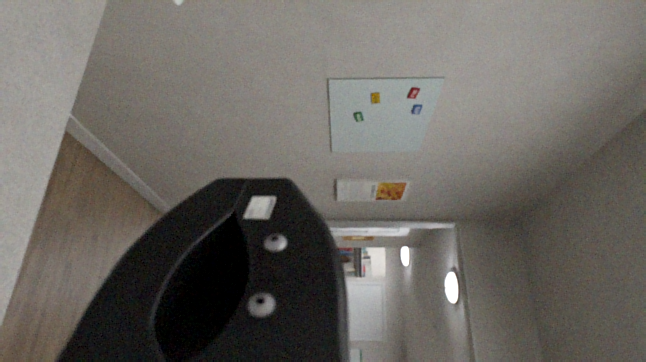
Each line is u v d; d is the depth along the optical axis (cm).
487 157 205.3
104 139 194.6
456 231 290.2
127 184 238.8
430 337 567.7
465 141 191.3
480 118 173.6
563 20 124.6
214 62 144.2
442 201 259.6
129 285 10.3
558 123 176.2
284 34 131.6
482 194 248.4
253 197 13.7
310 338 9.0
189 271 11.5
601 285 194.2
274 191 14.2
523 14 122.7
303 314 9.5
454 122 176.7
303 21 126.5
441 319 505.0
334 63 143.7
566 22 125.3
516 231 285.1
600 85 152.5
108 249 219.1
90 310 9.7
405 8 121.4
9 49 39.7
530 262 267.0
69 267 187.6
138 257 11.1
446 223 289.4
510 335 257.2
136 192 249.2
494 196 250.9
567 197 223.2
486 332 258.5
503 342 255.7
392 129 181.1
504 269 274.5
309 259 10.8
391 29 128.9
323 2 119.8
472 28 128.1
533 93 157.5
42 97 44.0
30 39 42.4
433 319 548.9
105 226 216.4
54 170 178.0
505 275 272.8
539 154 201.6
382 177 228.5
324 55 140.1
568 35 130.1
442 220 290.4
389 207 270.7
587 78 149.0
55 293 178.4
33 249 165.7
